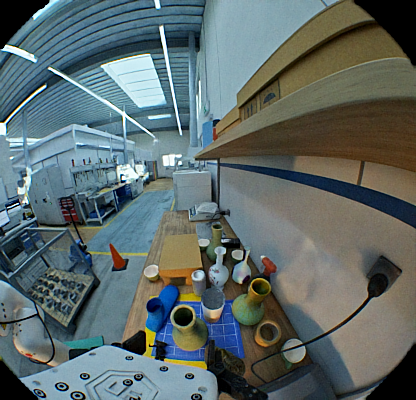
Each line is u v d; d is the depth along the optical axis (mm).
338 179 216
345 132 56
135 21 747
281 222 477
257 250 688
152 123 8210
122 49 1393
